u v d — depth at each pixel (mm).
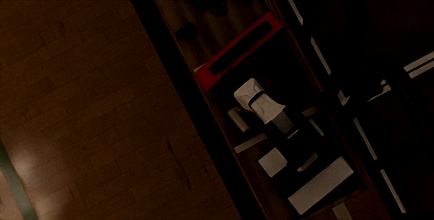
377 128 1942
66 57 3386
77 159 3330
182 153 3306
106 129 3338
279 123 1917
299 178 2203
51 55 3391
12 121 3367
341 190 2298
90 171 3321
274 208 2304
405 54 2495
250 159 2325
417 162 2453
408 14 2510
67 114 3356
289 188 2284
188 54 2374
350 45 1652
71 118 3353
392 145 2464
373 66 1512
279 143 1889
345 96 2491
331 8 2527
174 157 3306
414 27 2504
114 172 3314
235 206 3266
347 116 2179
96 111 3350
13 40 3410
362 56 1778
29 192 3326
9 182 3336
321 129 2322
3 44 3411
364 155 2335
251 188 3271
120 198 3299
